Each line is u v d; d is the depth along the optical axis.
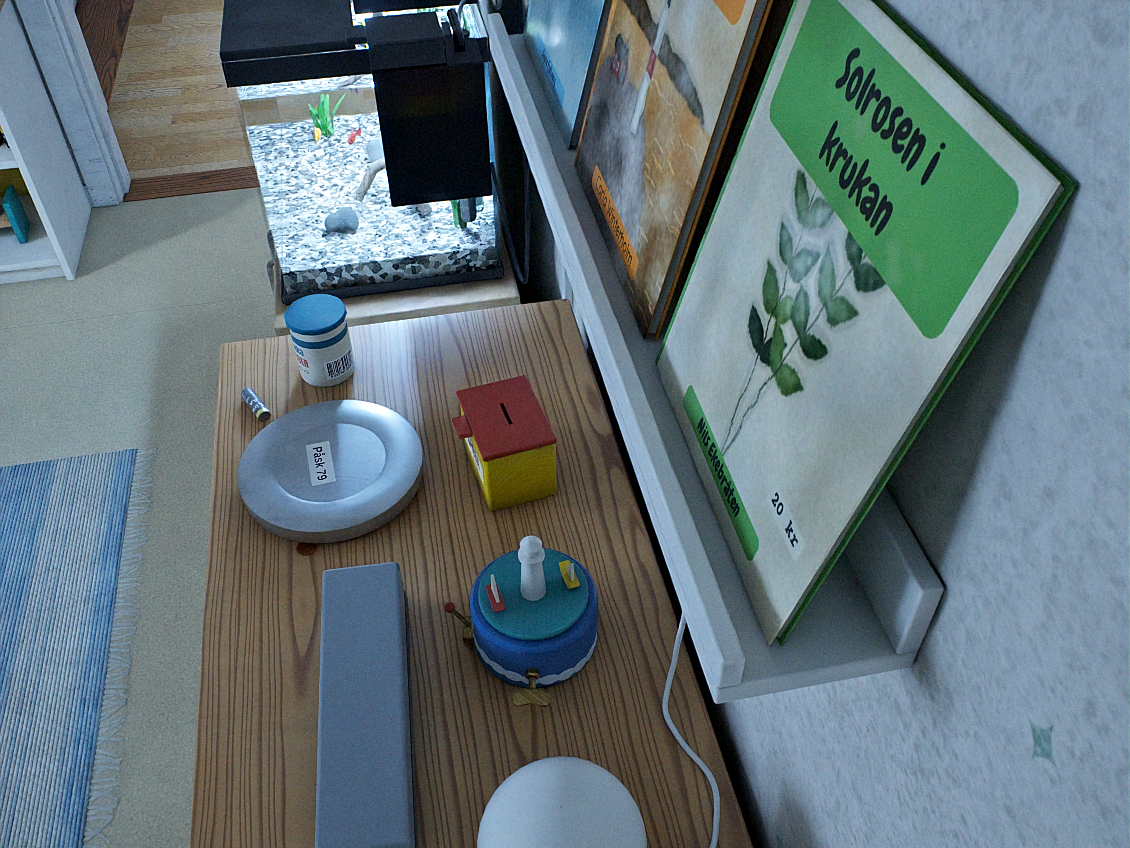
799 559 0.460
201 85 3.394
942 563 0.450
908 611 0.461
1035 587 0.381
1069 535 0.356
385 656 0.828
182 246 2.725
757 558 0.496
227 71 1.158
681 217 0.590
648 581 0.957
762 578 0.491
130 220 2.818
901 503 0.481
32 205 2.753
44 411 2.272
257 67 1.161
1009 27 0.348
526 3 1.362
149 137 3.148
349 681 0.812
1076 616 0.359
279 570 0.972
